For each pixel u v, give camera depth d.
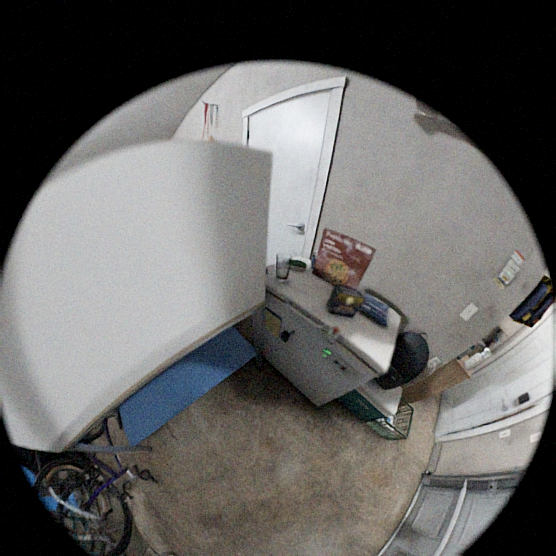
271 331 0.966
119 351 0.278
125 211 0.114
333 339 0.543
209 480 0.725
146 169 0.080
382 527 0.399
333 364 0.679
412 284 0.583
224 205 0.257
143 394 0.846
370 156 0.261
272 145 0.465
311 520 0.564
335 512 0.594
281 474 0.817
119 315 0.235
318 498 0.688
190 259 0.308
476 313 0.302
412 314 0.673
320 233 0.839
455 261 0.305
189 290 0.370
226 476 0.768
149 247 0.207
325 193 0.600
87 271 0.118
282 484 0.767
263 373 1.325
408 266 0.547
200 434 0.939
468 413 0.569
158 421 0.757
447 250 0.314
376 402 0.823
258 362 1.239
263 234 0.411
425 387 0.803
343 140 0.255
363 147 0.236
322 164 0.445
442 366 0.622
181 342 0.468
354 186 0.458
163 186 0.132
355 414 1.111
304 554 0.343
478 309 0.284
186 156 0.106
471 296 0.301
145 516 0.349
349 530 0.458
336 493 0.704
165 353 0.435
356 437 0.995
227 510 0.590
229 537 0.431
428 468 0.651
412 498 0.508
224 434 0.970
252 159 0.184
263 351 1.320
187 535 0.362
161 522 0.370
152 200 0.139
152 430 0.706
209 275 0.388
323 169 0.469
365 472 0.791
